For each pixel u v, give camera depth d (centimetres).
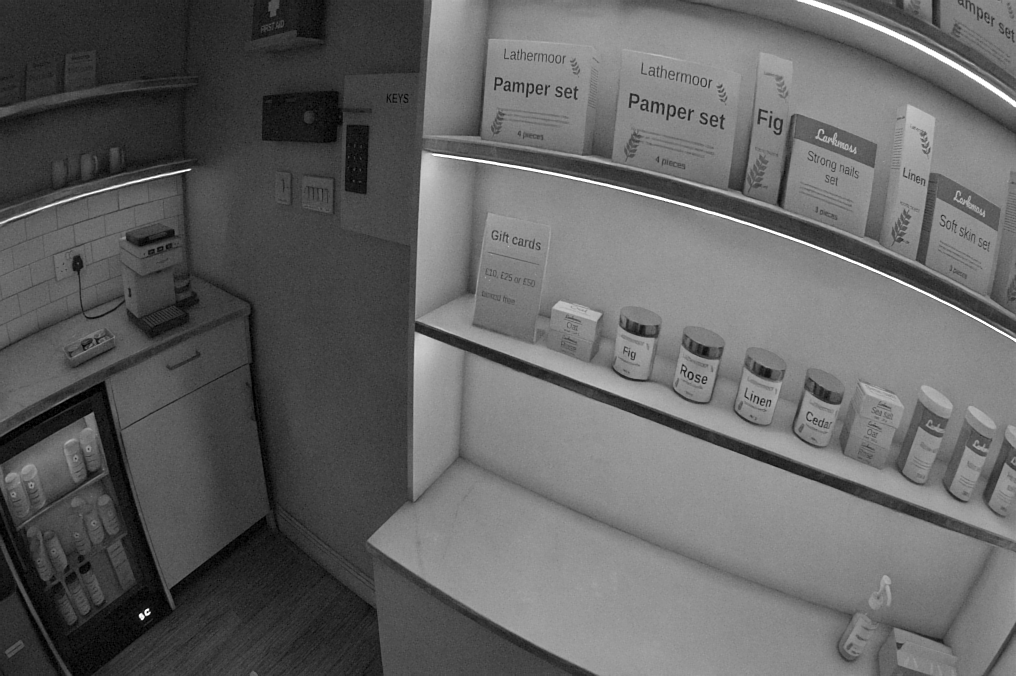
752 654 76.1
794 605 85.6
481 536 101.9
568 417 106.2
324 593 170.4
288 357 156.7
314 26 110.9
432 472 113.9
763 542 89.3
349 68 113.2
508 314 90.9
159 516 135.1
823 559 82.5
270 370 165.2
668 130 68.5
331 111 116.3
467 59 88.3
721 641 79.5
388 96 99.4
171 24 141.6
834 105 63.0
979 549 59.6
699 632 81.8
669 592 91.0
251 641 143.7
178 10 142.1
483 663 90.8
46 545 96.3
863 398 61.7
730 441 68.5
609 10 78.7
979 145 47.5
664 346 91.2
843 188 57.1
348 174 110.1
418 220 87.3
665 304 89.0
